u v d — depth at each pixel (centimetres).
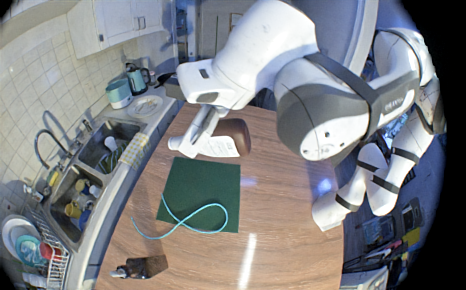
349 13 34.7
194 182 56.8
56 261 19.8
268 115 89.2
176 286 29.3
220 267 34.9
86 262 28.0
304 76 11.3
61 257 21.3
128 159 63.2
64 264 21.3
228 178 58.3
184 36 256.1
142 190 53.2
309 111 9.7
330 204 36.8
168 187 54.8
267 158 65.7
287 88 13.0
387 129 113.8
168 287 28.7
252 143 72.0
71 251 27.3
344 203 29.6
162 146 69.3
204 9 221.0
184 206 49.9
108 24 44.6
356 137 9.0
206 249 39.5
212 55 310.7
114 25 48.8
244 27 11.8
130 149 67.2
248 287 28.9
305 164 63.0
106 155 86.9
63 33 33.5
